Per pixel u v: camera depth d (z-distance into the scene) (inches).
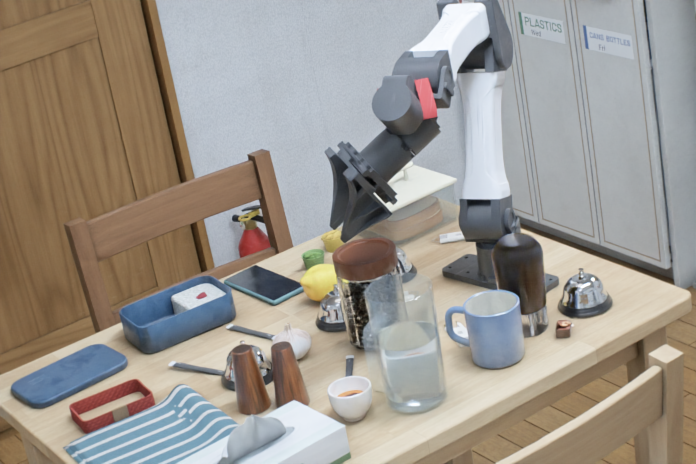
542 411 137.33
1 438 149.55
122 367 97.04
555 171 161.63
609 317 92.46
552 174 162.25
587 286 92.85
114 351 98.63
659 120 146.45
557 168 161.16
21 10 141.52
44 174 146.72
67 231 110.70
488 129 95.38
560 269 99.43
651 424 81.51
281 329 98.61
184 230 156.56
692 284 153.70
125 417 91.28
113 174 150.83
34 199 146.74
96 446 88.62
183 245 156.90
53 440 90.51
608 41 147.22
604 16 146.40
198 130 154.04
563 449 75.49
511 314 88.05
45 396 94.61
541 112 160.00
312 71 159.88
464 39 90.84
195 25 151.09
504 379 88.04
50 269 149.39
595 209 158.34
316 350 95.22
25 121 144.36
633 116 148.17
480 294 90.49
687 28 145.03
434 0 166.40
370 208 86.51
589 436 76.44
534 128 161.98
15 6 141.10
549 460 75.11
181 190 114.54
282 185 161.09
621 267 98.15
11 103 143.15
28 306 148.97
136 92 149.94
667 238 151.30
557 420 135.51
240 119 156.43
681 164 148.77
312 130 161.57
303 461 81.25
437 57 86.62
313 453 81.56
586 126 154.93
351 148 86.27
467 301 89.91
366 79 163.86
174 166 154.20
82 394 95.16
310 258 105.46
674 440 81.36
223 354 96.85
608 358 93.16
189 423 89.22
